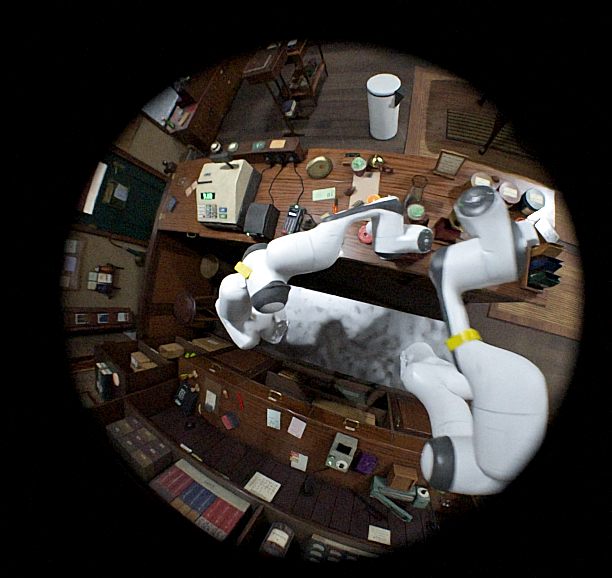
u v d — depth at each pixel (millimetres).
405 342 915
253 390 1260
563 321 1335
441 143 1678
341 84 1986
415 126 1748
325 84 2046
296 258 458
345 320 995
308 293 1049
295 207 1052
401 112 1790
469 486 225
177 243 1712
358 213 492
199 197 1089
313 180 1071
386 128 1673
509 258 252
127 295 2250
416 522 778
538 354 1410
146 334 1580
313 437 1058
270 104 2260
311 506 840
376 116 1556
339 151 1033
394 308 1807
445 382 524
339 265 1533
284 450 1106
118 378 981
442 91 1646
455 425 378
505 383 210
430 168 899
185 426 1148
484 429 214
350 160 985
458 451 262
